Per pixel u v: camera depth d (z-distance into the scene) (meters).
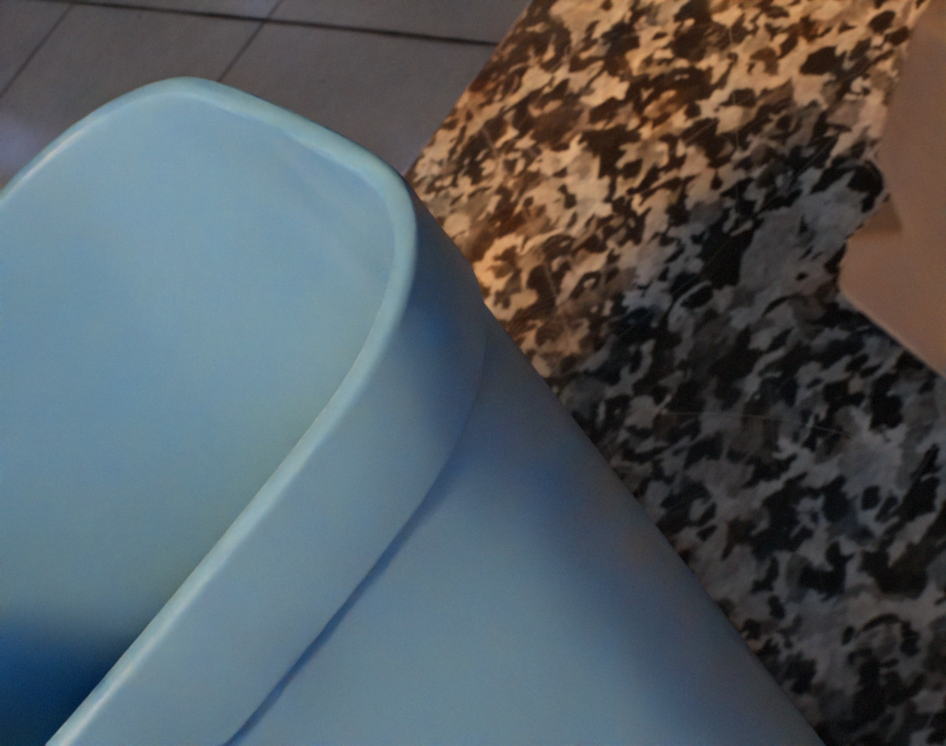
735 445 0.266
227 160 0.184
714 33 0.321
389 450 0.141
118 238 0.192
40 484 0.196
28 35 3.084
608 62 0.333
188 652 0.137
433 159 0.346
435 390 0.143
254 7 2.687
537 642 0.155
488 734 0.154
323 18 2.557
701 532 0.260
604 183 0.315
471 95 0.351
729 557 0.255
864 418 0.255
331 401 0.139
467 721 0.153
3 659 0.196
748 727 0.177
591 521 0.160
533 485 0.154
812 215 0.283
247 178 0.184
